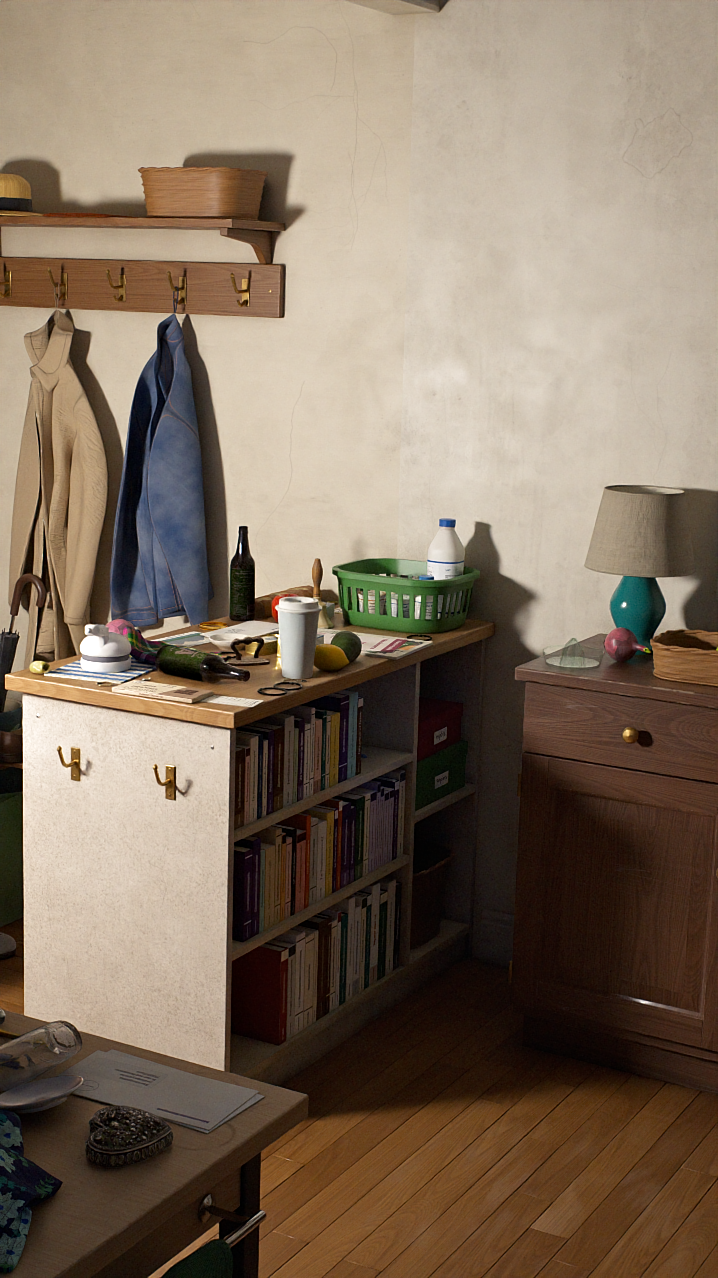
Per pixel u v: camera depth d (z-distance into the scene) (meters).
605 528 3.901
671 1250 3.176
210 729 3.439
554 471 4.216
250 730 3.583
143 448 4.635
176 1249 1.935
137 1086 2.060
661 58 3.943
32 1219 1.772
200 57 4.513
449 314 4.286
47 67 4.746
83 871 3.649
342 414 4.471
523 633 4.319
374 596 4.234
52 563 4.838
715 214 3.937
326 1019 3.894
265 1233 3.192
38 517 4.832
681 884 3.714
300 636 3.647
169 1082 2.073
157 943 3.583
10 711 4.979
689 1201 3.347
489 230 4.203
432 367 4.329
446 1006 4.210
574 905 3.843
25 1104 1.948
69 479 4.822
